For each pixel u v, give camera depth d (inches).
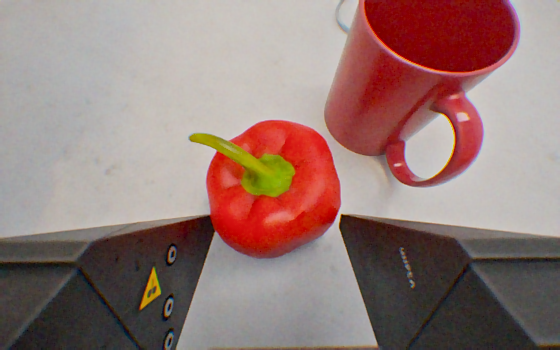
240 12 9.53
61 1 9.56
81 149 7.48
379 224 3.34
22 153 7.41
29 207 6.87
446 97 4.45
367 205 7.06
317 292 6.27
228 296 6.21
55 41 8.88
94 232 2.29
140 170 7.29
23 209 6.85
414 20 6.06
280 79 8.49
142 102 8.08
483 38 5.07
